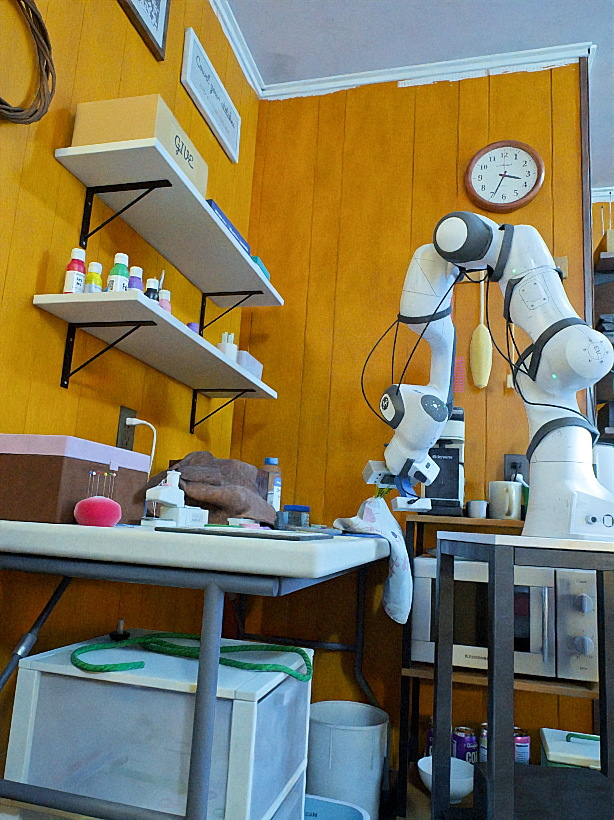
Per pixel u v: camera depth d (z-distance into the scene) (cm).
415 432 134.0
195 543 76.3
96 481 94.4
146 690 156.5
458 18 195.4
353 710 169.4
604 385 237.7
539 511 113.2
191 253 158.4
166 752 100.9
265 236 221.6
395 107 217.9
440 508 154.9
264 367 212.1
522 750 161.8
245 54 214.3
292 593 195.0
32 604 114.8
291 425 205.6
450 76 214.5
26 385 112.4
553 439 114.1
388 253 208.2
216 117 189.6
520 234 120.2
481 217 124.7
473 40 203.7
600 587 130.6
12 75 107.9
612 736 124.3
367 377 201.9
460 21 196.5
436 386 145.4
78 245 126.8
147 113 117.4
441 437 159.1
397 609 141.7
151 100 117.8
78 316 119.1
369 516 148.9
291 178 223.3
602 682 127.4
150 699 158.6
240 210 215.9
